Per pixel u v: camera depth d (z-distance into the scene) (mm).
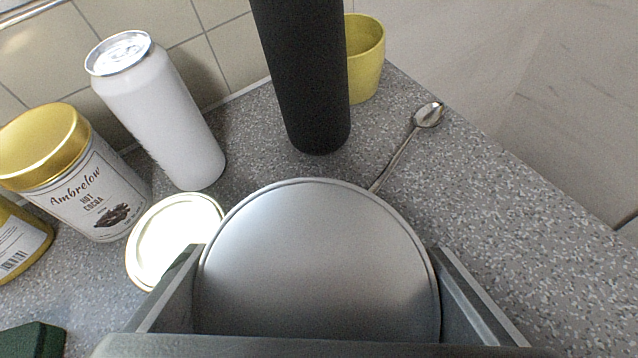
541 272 265
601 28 650
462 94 770
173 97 284
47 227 370
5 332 287
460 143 348
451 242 291
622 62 646
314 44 254
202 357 65
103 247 357
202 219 229
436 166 338
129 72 252
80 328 310
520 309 253
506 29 677
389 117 387
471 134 352
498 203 304
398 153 345
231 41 405
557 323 244
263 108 436
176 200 242
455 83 724
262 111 433
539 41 771
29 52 317
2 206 321
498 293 262
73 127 280
